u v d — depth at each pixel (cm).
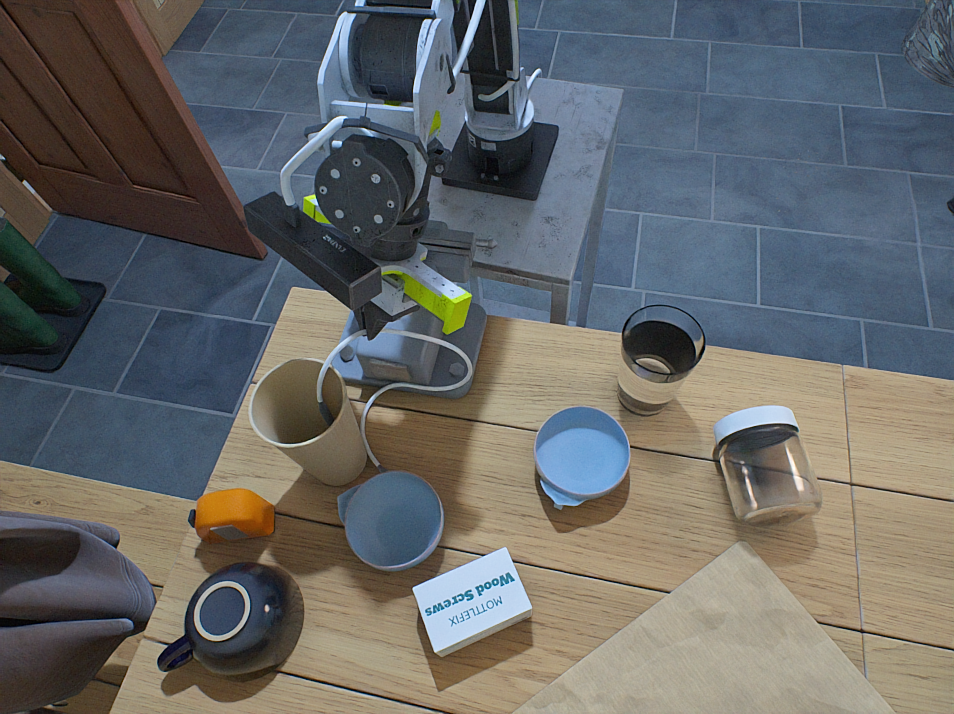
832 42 237.3
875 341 173.9
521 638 60.0
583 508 65.7
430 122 43.8
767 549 62.5
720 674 57.3
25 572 61.4
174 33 261.9
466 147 92.9
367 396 73.8
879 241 190.5
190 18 270.0
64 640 60.5
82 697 100.1
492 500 66.8
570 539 64.2
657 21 250.1
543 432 67.5
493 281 192.2
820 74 228.9
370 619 61.7
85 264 206.1
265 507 65.0
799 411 69.5
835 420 68.7
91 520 114.5
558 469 67.0
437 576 63.3
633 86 232.2
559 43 247.1
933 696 55.5
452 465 69.0
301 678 59.6
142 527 113.3
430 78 42.2
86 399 180.8
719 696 56.5
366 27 42.3
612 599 61.2
